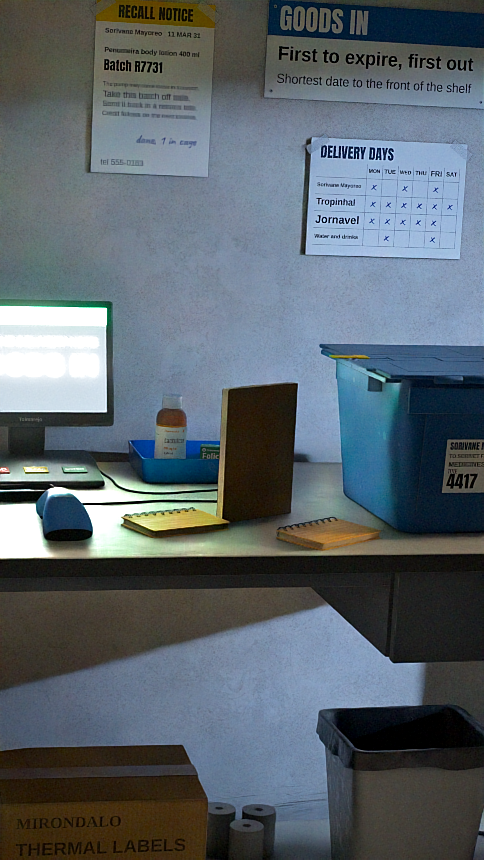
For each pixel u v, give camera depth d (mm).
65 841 2986
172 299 3266
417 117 3318
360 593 2874
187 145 3220
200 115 3217
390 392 2812
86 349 3130
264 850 3287
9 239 3176
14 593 3290
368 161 3306
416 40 3288
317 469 3307
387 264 3353
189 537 2733
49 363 3111
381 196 3324
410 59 3292
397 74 3291
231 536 2753
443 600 2742
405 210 3340
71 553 2600
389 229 3339
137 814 3003
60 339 3118
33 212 3178
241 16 3207
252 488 2864
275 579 2692
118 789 3042
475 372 2811
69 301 3126
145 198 3222
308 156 3281
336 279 3334
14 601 3293
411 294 3375
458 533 2850
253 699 3440
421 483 2803
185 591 3369
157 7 3165
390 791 3095
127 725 3388
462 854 3163
